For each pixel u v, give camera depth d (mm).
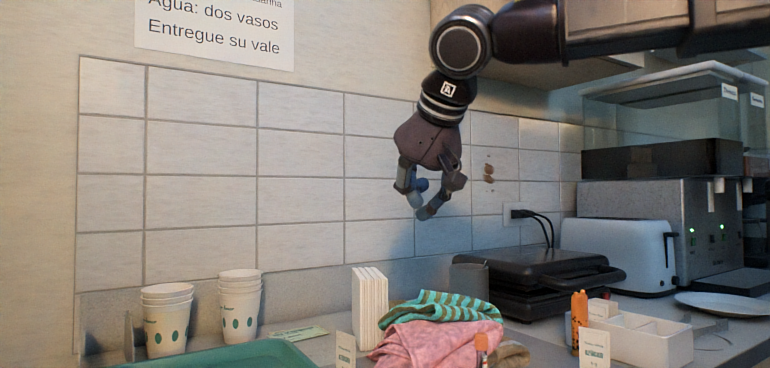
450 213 1157
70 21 722
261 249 877
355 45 1021
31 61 692
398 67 1087
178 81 803
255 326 771
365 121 1022
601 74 1219
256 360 616
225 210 841
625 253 1082
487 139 1243
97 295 714
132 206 756
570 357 672
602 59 1087
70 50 720
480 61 449
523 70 1175
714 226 1231
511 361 614
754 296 1043
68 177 713
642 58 1157
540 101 1390
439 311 628
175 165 796
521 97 1340
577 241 1193
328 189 962
